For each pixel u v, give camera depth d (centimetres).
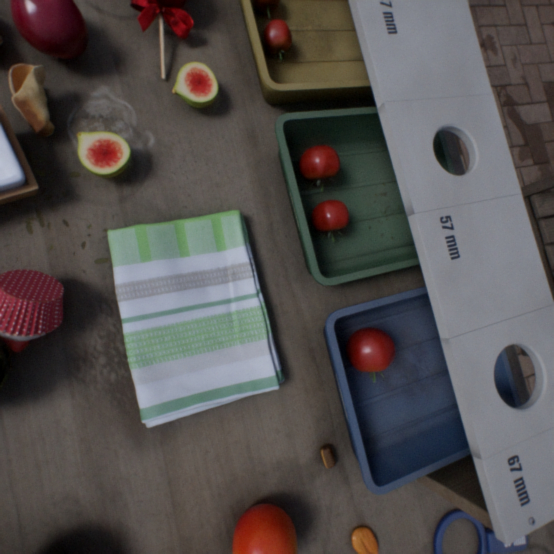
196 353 40.1
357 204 50.0
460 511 47.8
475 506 36.1
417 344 49.7
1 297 31.2
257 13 49.4
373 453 45.5
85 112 41.5
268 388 40.1
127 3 44.6
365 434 45.9
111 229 40.7
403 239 51.4
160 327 39.2
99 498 37.0
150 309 39.2
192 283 40.9
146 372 38.3
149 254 39.6
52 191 39.4
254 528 36.2
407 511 46.4
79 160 40.6
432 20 38.3
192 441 40.2
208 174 44.7
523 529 33.3
